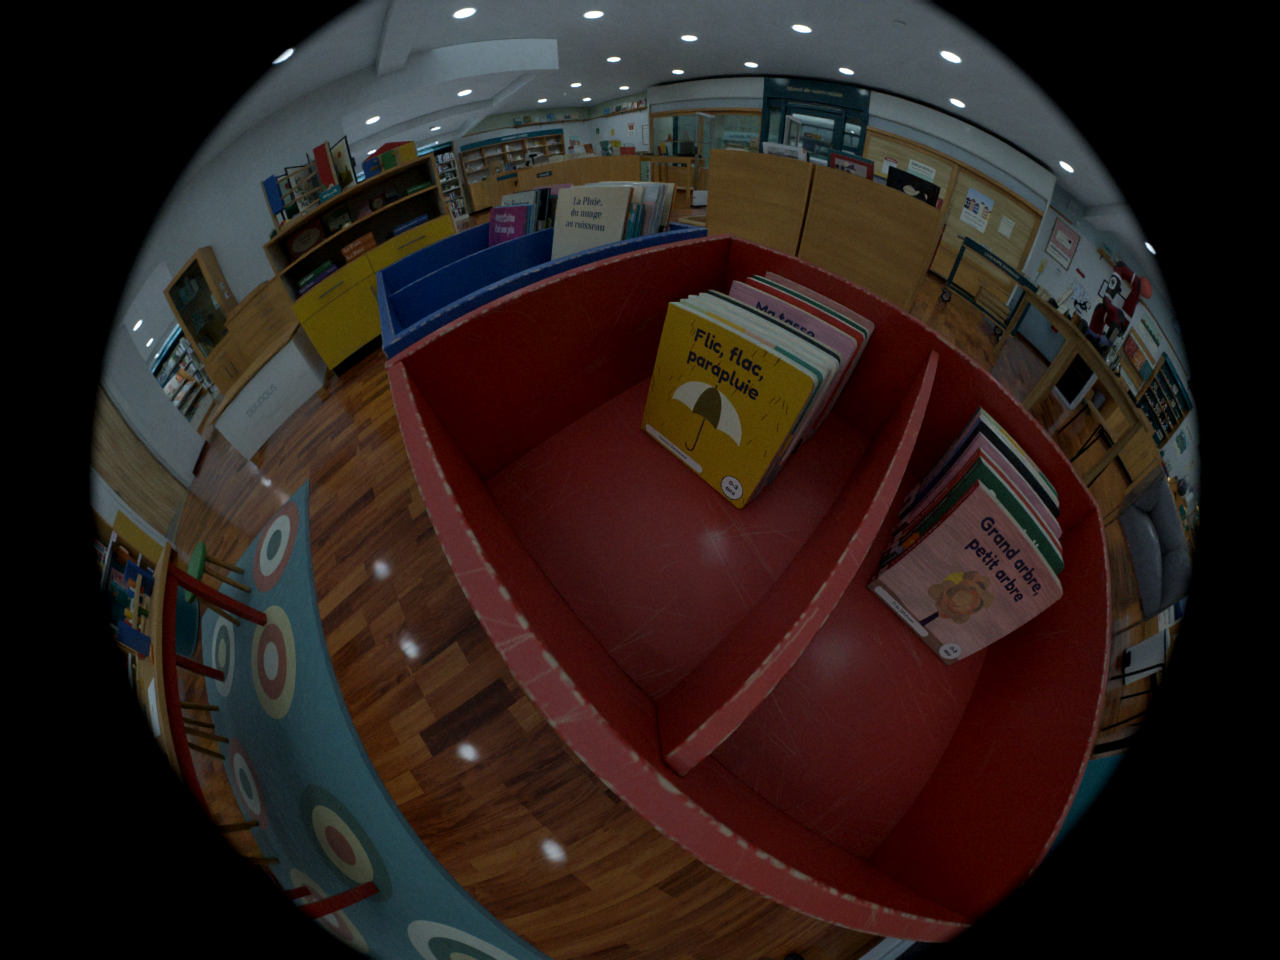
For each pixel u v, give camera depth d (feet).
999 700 0.429
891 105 3.931
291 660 1.421
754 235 4.874
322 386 3.790
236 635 1.279
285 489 2.631
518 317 0.877
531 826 1.105
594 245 1.444
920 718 0.612
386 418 3.242
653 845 1.061
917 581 0.754
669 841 1.078
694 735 0.300
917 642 0.782
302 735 1.008
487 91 5.826
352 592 1.971
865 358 1.116
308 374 3.378
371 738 1.269
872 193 2.681
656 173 16.609
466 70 3.077
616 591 0.976
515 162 16.885
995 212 4.196
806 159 3.098
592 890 0.791
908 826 0.326
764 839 0.203
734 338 0.849
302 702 1.217
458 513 0.410
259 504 2.472
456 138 11.361
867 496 0.551
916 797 0.419
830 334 0.917
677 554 1.044
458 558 0.370
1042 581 0.374
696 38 3.752
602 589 0.980
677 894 0.773
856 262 3.771
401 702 1.515
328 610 1.831
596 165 7.836
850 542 0.437
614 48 4.793
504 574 0.407
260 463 2.985
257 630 1.451
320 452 2.989
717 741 0.292
